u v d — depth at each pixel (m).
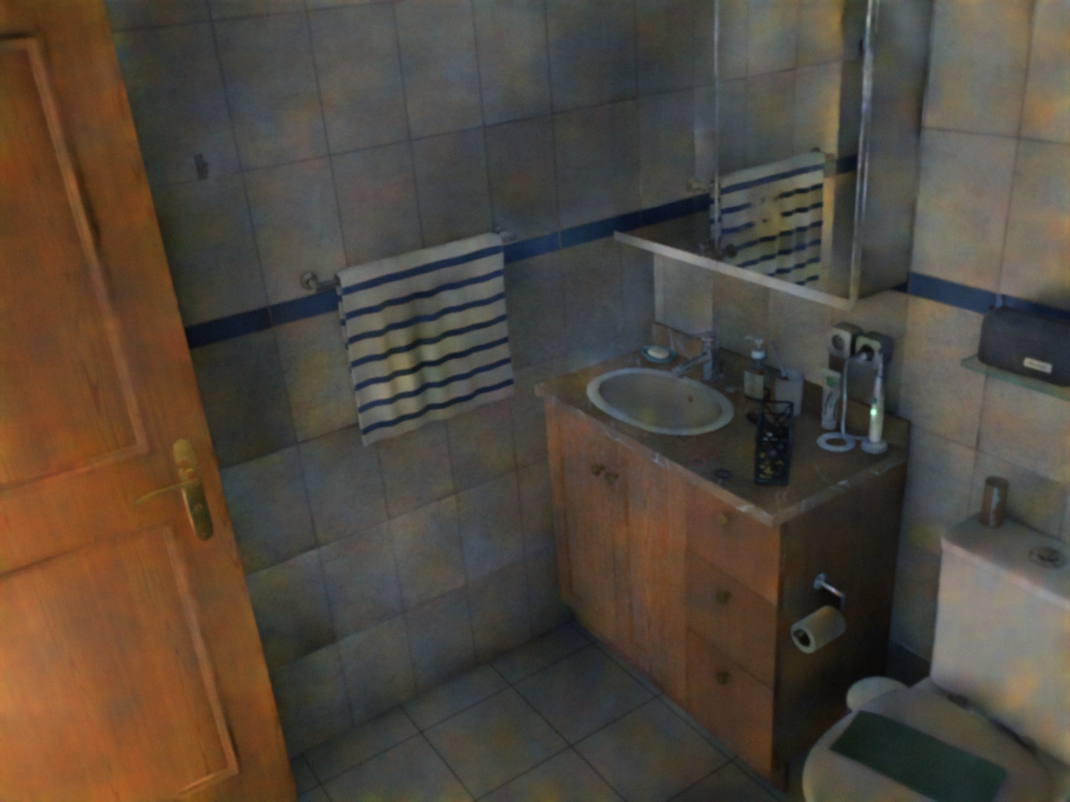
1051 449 1.927
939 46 1.874
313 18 2.050
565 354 2.733
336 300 2.286
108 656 2.050
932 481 2.199
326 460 2.407
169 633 2.108
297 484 2.383
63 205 1.724
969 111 1.861
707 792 2.432
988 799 1.789
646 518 2.472
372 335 2.280
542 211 2.534
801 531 2.092
